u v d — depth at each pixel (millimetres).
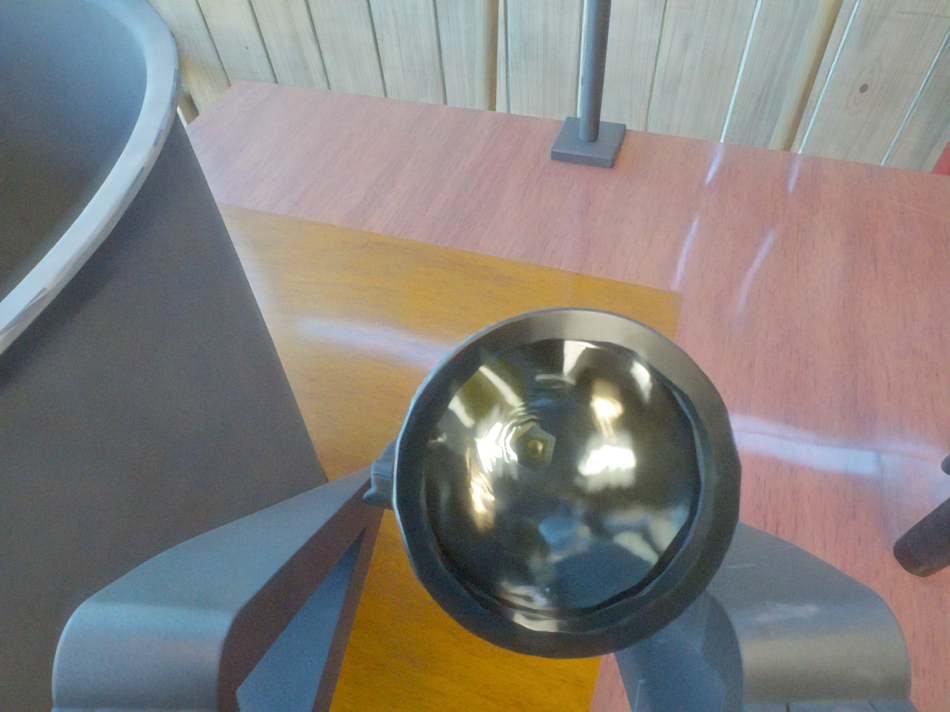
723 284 462
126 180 131
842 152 1115
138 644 67
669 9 1032
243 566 83
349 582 116
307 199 565
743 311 444
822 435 378
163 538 175
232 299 204
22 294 111
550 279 477
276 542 92
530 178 559
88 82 245
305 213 552
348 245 519
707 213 512
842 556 332
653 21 1055
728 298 453
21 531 130
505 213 531
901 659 66
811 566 79
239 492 211
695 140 577
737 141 1170
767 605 70
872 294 445
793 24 984
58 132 274
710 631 73
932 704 286
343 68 1345
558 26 1118
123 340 143
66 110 263
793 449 374
